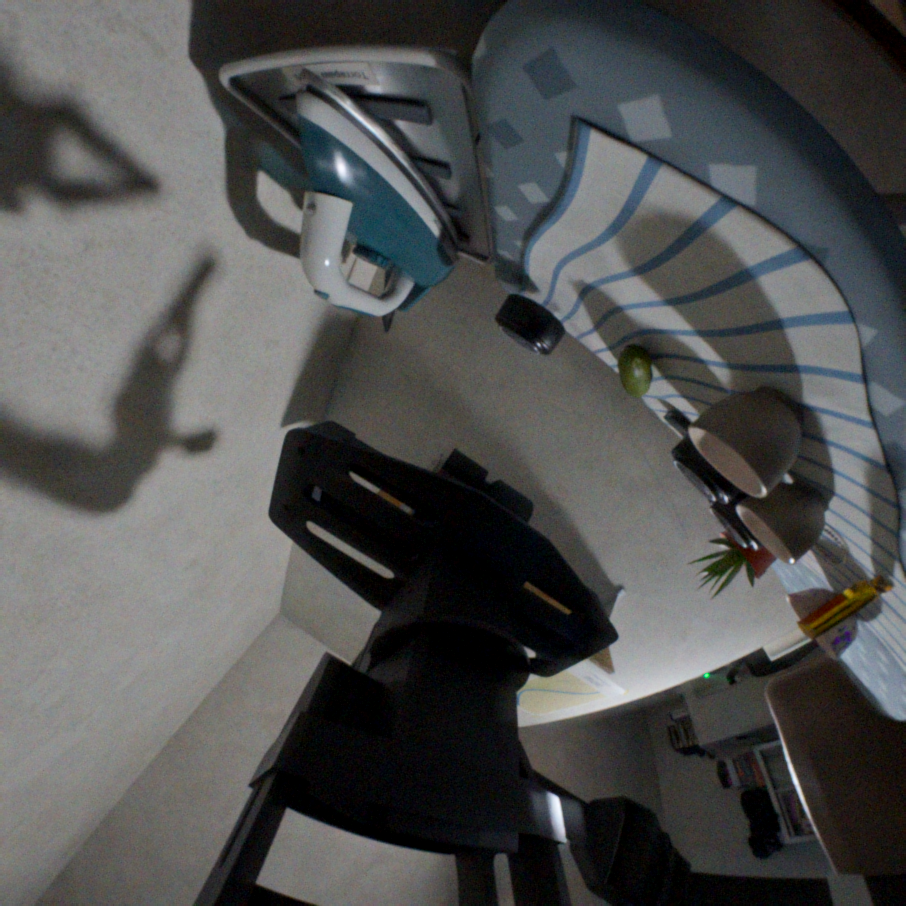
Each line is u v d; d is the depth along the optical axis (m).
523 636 0.089
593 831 0.127
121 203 0.075
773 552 0.115
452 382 0.460
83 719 0.279
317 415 0.585
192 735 0.819
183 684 0.676
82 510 0.195
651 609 0.507
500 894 0.681
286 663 1.265
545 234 0.116
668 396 0.206
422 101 0.056
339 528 0.086
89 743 0.305
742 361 0.077
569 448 0.431
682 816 1.029
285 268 0.246
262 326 0.288
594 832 0.125
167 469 0.292
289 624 1.425
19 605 0.145
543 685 0.848
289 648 1.329
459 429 0.506
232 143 0.092
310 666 1.312
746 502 0.124
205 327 0.219
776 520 0.096
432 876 0.718
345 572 0.097
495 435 0.482
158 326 0.173
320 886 0.579
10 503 0.116
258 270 0.220
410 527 0.078
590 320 0.201
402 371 0.484
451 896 0.653
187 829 0.552
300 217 0.202
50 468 0.144
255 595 0.917
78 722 0.267
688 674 0.539
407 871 0.716
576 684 0.772
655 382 0.208
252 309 0.255
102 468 0.200
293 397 0.461
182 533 0.388
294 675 1.239
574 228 0.093
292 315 0.318
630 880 0.078
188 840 0.524
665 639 0.526
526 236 0.133
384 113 0.069
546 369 0.378
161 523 0.330
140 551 0.311
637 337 0.160
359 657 0.090
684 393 0.171
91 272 0.093
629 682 0.665
